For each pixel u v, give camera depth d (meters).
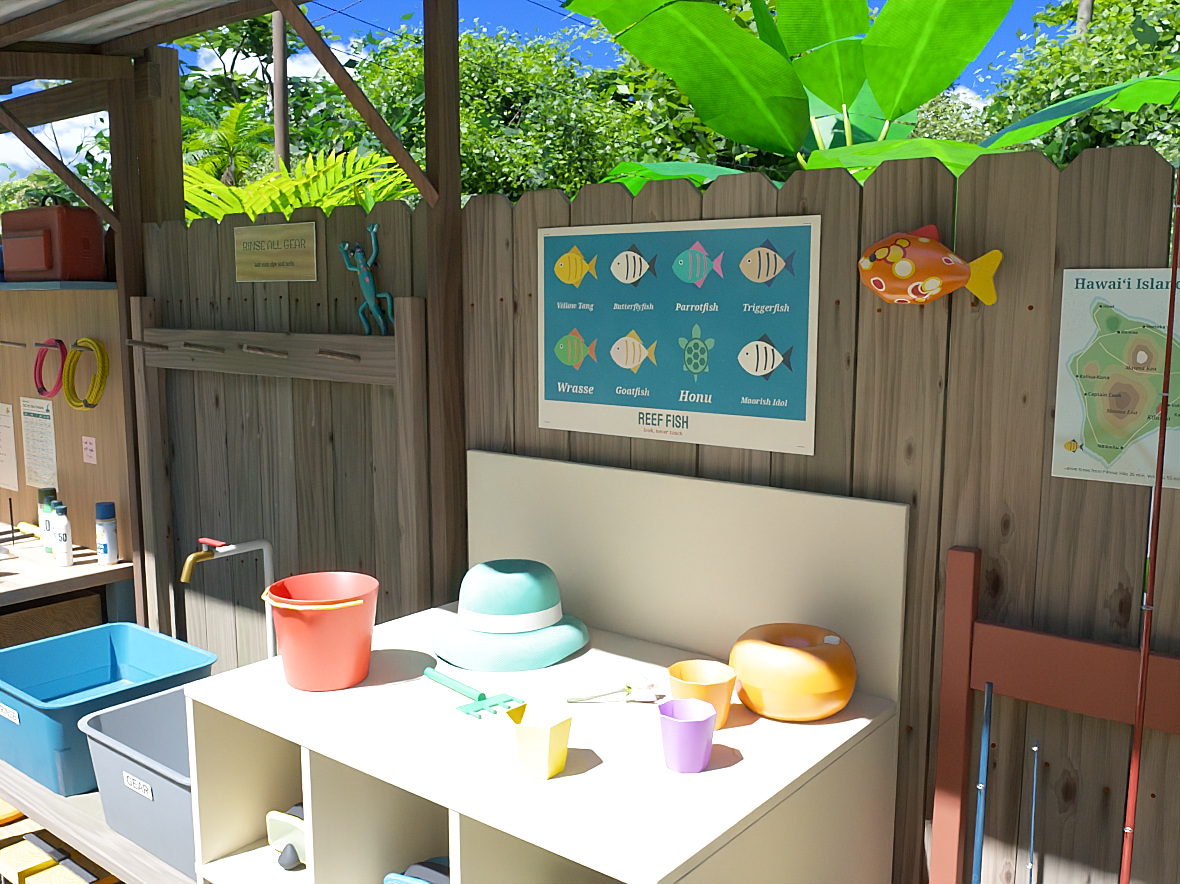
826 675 1.489
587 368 1.930
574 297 1.931
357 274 2.304
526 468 2.013
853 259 1.596
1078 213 1.393
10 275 2.959
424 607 2.207
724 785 1.322
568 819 1.235
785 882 1.347
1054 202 1.411
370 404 2.323
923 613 1.587
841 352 1.625
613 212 1.861
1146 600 1.242
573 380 1.954
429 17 1.999
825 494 1.639
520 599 1.760
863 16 3.775
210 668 2.509
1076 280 1.401
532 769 1.334
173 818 1.951
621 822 1.228
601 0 3.552
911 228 1.535
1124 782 1.433
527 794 1.297
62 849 2.441
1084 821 1.471
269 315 2.516
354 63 46.832
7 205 22.719
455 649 1.746
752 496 1.713
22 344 3.240
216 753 1.695
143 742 2.251
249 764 1.747
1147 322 1.353
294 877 1.659
